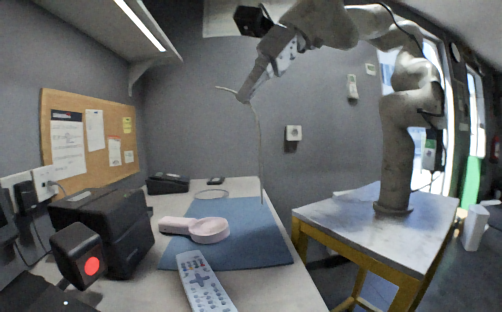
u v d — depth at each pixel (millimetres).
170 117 988
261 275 304
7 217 84
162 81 948
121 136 720
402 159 390
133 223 310
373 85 1106
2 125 142
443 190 1459
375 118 1143
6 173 159
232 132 1046
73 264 134
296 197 1153
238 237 433
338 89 1081
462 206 1318
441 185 1462
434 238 264
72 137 405
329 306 889
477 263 711
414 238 286
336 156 1146
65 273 136
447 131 1371
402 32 391
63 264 132
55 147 330
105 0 277
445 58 1180
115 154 669
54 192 303
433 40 1198
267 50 257
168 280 276
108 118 611
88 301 175
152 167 1017
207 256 355
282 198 1142
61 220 225
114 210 256
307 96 1065
